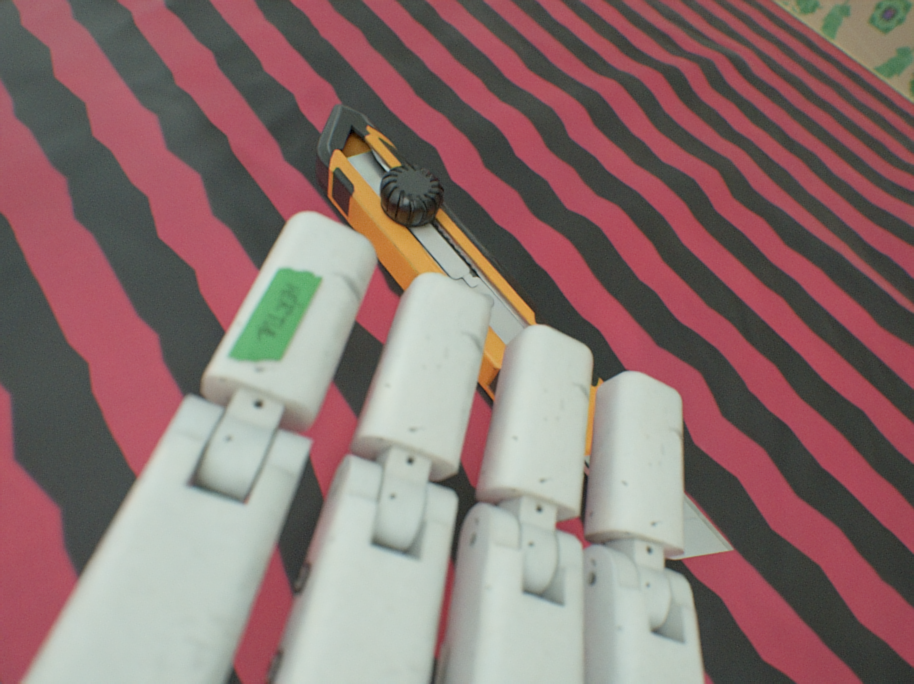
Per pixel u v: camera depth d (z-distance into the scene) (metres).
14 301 0.135
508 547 0.066
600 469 0.086
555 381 0.081
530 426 0.076
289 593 0.117
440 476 0.074
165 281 0.148
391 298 0.165
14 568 0.107
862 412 0.191
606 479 0.084
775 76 0.323
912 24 0.346
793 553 0.153
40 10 0.192
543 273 0.183
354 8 0.245
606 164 0.230
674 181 0.231
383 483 0.064
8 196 0.150
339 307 0.070
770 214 0.240
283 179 0.179
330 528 0.059
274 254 0.070
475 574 0.066
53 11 0.194
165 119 0.177
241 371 0.061
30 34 0.185
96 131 0.170
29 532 0.110
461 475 0.141
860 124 0.318
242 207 0.164
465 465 0.142
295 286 0.068
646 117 0.259
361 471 0.064
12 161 0.156
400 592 0.056
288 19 0.227
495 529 0.068
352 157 0.179
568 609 0.065
